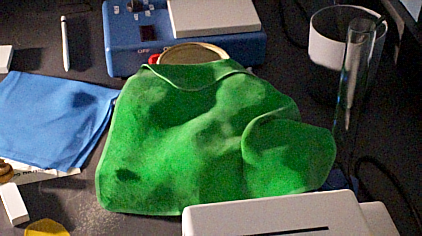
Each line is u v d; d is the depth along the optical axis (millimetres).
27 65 1117
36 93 1049
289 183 775
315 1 1275
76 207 865
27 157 933
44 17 1238
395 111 1013
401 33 1071
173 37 1053
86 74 1096
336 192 674
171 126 862
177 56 1019
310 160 785
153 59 1036
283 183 778
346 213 652
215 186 807
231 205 661
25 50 1153
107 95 1040
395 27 1091
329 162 815
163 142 848
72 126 984
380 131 977
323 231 635
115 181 832
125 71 1062
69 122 992
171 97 883
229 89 896
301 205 661
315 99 1032
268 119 825
